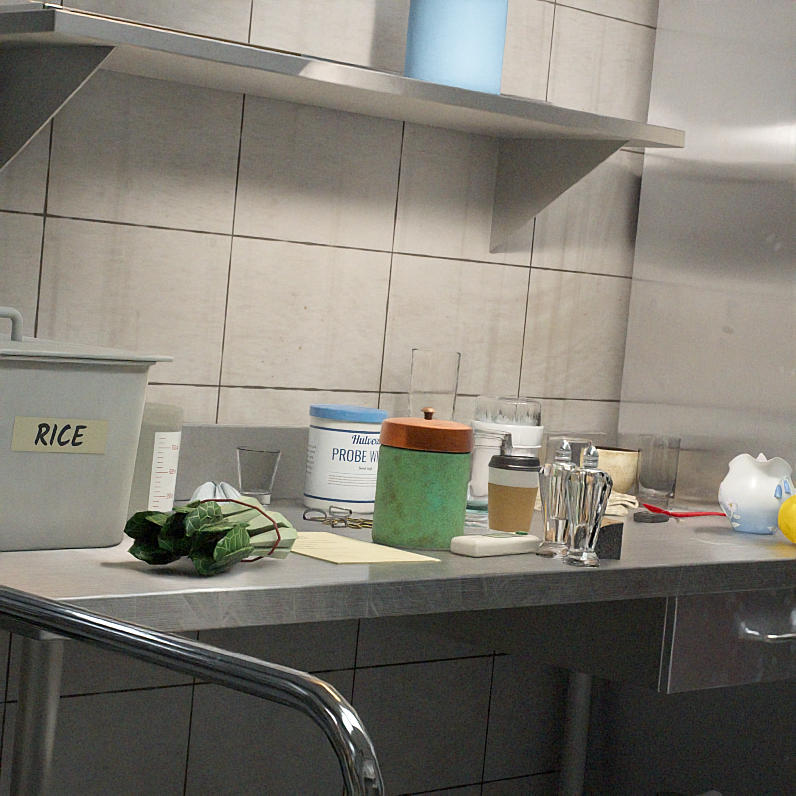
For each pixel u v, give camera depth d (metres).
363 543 2.388
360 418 2.689
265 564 2.160
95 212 2.560
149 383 2.647
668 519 2.968
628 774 3.257
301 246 2.809
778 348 3.079
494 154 3.064
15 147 2.378
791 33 3.077
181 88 2.635
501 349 3.120
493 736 3.199
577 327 3.242
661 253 3.236
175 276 2.660
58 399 2.098
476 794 3.185
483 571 2.259
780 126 3.086
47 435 2.094
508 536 2.430
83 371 2.116
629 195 3.299
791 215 3.068
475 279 3.063
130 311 2.614
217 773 2.800
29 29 2.196
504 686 3.206
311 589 2.056
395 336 2.956
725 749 3.129
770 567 2.626
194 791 2.774
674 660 2.528
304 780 2.918
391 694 3.027
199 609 1.955
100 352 2.136
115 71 2.559
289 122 2.771
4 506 2.069
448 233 3.012
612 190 3.268
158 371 2.656
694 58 3.201
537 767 3.283
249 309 2.755
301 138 2.789
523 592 2.288
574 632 2.629
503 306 3.113
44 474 2.100
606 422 3.317
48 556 2.078
